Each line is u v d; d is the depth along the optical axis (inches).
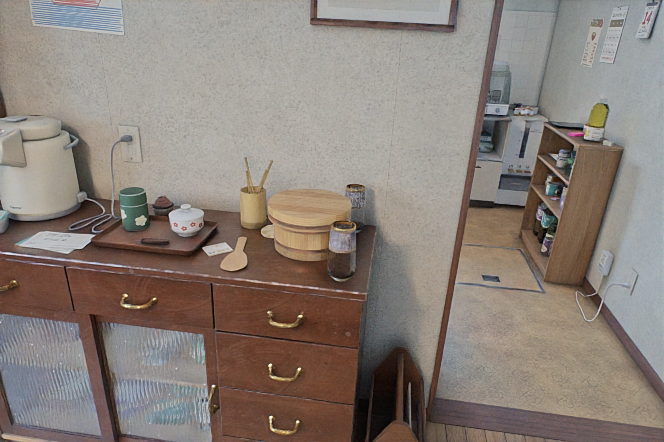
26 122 52.08
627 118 98.73
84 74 56.95
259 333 47.38
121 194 51.39
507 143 152.98
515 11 152.73
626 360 86.66
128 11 53.29
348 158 56.52
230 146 58.00
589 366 84.54
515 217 152.90
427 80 51.76
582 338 92.40
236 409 52.02
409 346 66.09
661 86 87.13
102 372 54.30
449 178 55.77
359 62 52.00
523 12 152.52
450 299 61.85
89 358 53.36
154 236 52.05
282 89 54.35
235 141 57.65
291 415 51.22
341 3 49.62
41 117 54.42
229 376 50.23
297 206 48.86
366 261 49.46
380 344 66.64
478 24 48.88
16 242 49.56
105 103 58.05
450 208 57.22
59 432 59.33
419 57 50.94
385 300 63.65
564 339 91.80
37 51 56.62
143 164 60.63
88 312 49.43
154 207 57.07
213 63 54.27
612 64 108.23
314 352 47.37
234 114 56.32
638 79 95.77
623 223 96.10
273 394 50.44
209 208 61.83
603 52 113.26
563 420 72.06
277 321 46.48
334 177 57.72
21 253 47.39
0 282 49.48
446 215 57.65
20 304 50.31
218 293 46.13
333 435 51.53
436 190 56.57
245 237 52.77
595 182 102.40
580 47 128.74
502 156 151.45
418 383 65.64
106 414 56.65
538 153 127.66
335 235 43.14
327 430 51.36
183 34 53.45
